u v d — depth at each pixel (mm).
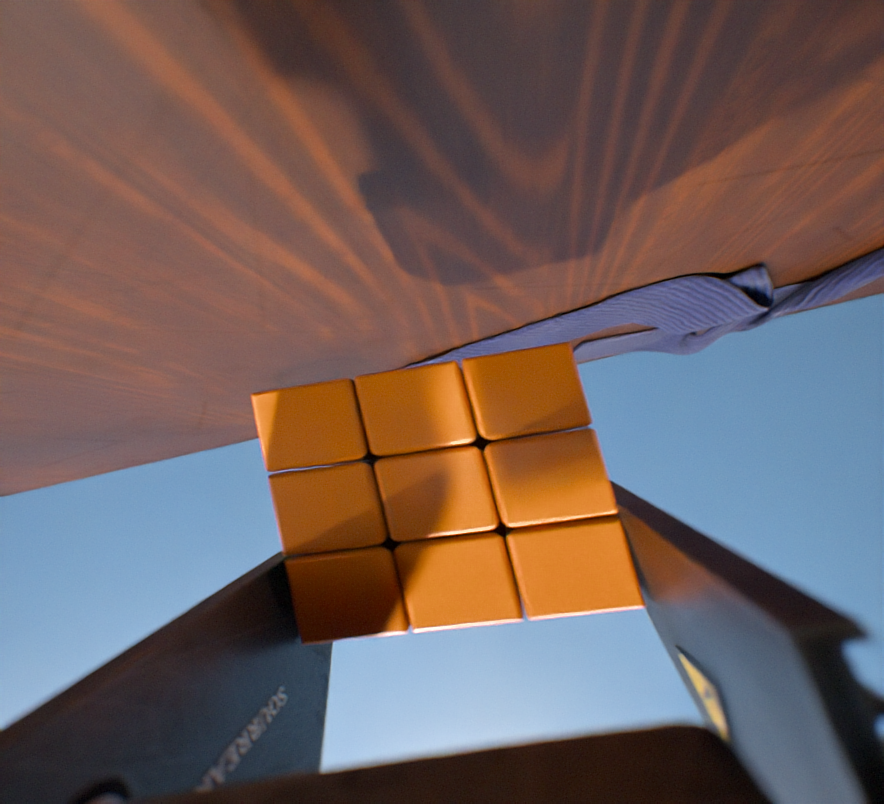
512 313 253
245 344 219
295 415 84
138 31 80
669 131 132
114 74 85
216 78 90
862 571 360
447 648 396
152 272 146
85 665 444
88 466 427
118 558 459
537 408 80
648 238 196
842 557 363
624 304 267
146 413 297
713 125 133
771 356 398
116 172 106
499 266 193
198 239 135
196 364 231
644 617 377
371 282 184
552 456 79
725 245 221
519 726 376
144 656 52
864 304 394
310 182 121
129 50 82
